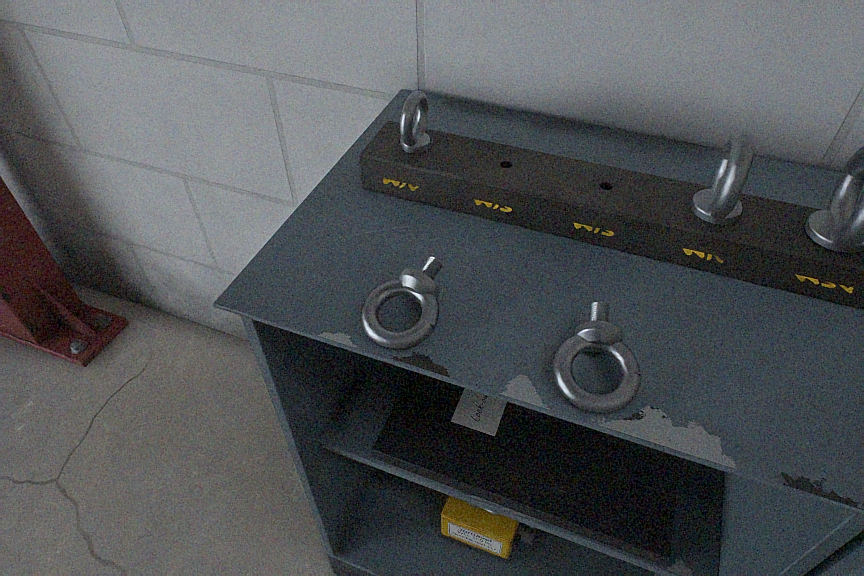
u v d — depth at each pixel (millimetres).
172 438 1036
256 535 918
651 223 427
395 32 608
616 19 521
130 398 1094
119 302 1263
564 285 431
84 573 880
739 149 385
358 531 840
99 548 906
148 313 1241
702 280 433
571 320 407
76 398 1095
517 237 468
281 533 920
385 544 827
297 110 728
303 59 673
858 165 394
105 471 994
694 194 447
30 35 814
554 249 458
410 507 864
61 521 935
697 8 491
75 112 893
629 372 358
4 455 1015
